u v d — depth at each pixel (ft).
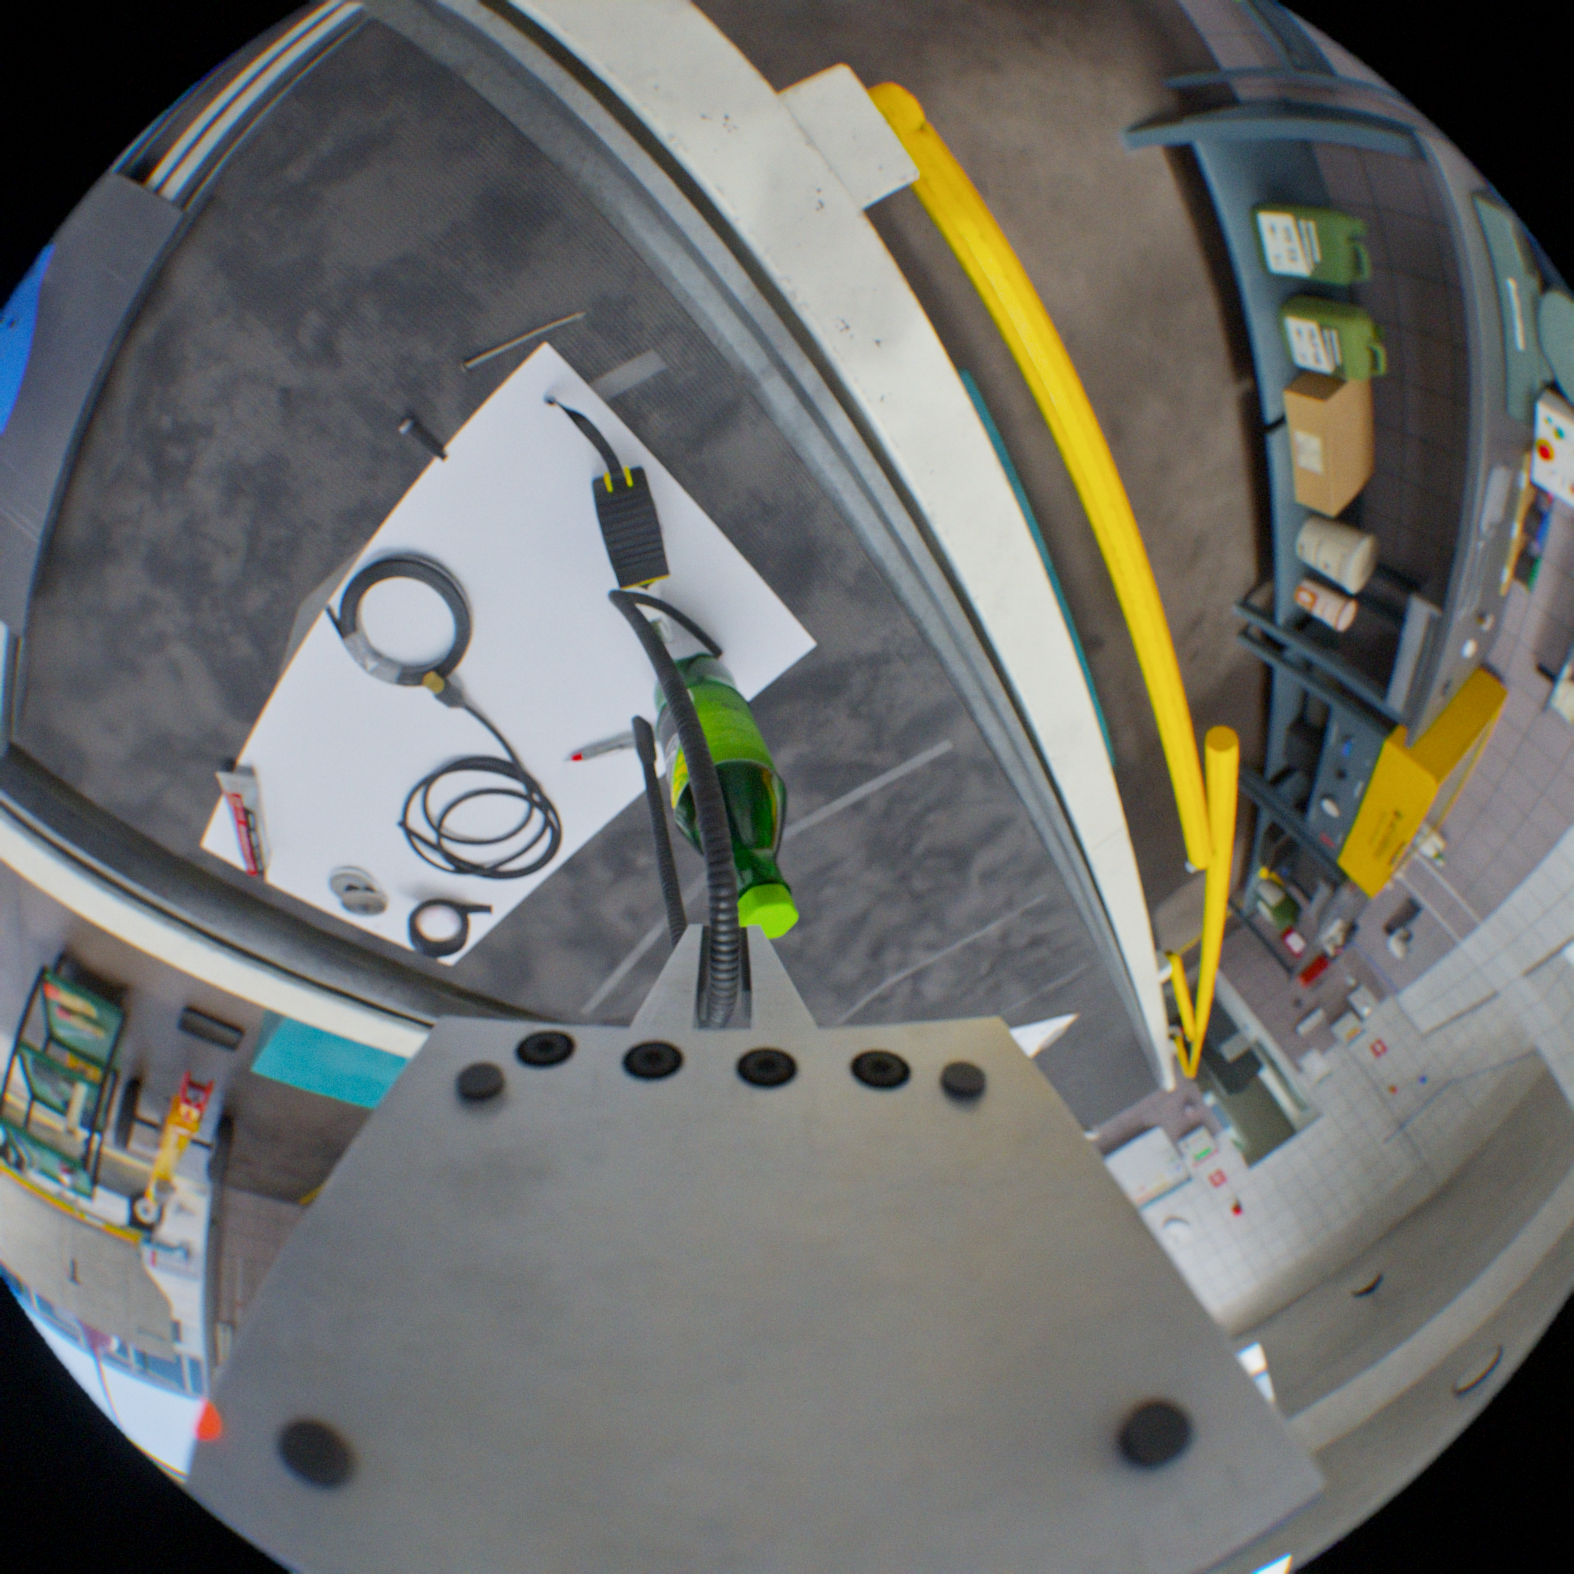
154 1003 4.978
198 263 0.442
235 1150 7.925
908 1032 0.257
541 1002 2.044
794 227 0.691
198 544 0.778
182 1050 5.678
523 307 0.773
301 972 1.413
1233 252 2.702
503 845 1.520
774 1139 0.189
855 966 2.530
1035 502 4.624
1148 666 1.504
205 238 0.415
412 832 1.379
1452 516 3.583
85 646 0.744
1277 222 2.266
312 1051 3.073
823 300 0.785
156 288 0.419
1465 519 2.305
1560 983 4.248
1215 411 4.363
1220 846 2.111
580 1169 0.166
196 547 0.779
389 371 0.757
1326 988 13.730
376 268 0.627
